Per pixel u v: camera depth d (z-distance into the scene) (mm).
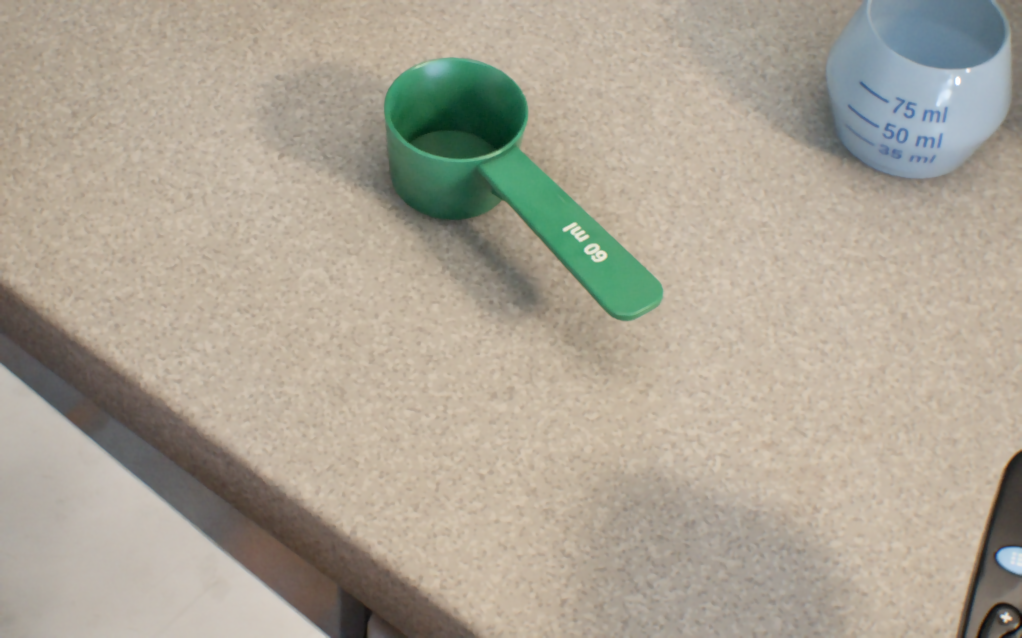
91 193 815
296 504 732
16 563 663
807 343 780
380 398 758
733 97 859
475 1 890
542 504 731
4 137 832
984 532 617
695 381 767
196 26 875
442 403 757
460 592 707
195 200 815
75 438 694
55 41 867
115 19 877
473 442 747
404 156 791
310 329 776
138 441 842
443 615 708
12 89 849
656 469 742
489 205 811
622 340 778
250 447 742
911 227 818
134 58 862
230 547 844
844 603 709
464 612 703
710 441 750
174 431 763
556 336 778
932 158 813
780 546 723
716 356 774
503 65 867
